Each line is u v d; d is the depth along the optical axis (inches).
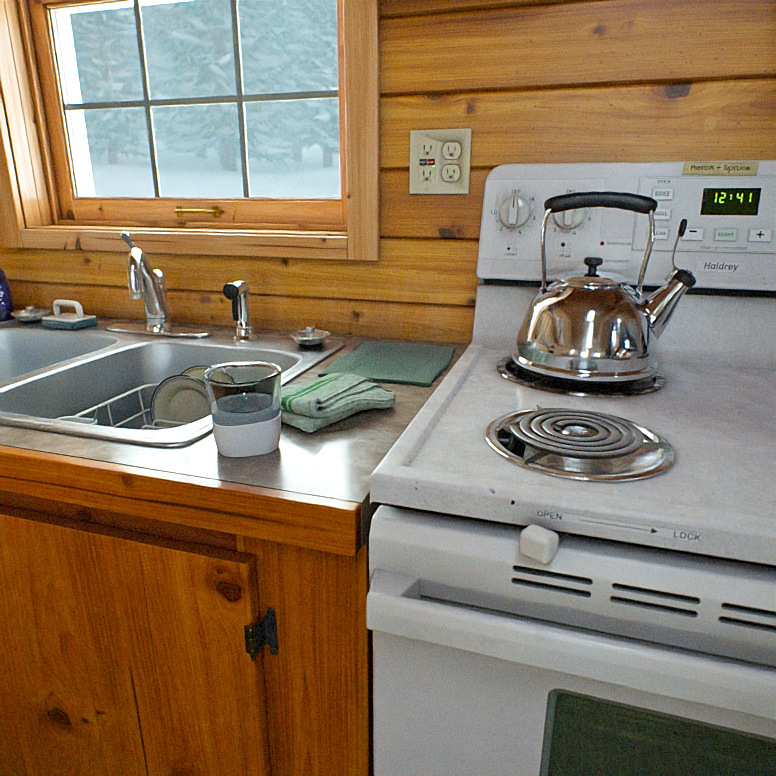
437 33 41.70
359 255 47.36
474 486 21.17
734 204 35.57
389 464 22.87
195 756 30.43
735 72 37.24
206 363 46.70
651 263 37.48
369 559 22.61
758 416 28.52
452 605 22.34
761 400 30.73
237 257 51.60
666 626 19.72
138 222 57.24
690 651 19.99
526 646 19.52
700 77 37.89
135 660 29.64
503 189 39.50
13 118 55.03
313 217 52.55
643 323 31.85
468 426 27.24
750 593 18.72
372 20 42.00
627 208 31.84
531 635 19.42
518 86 41.17
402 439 25.19
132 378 46.31
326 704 27.65
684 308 38.30
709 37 37.12
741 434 26.38
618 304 31.47
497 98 41.77
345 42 42.97
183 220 56.57
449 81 42.37
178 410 41.87
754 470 22.95
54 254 57.50
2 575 30.89
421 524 21.96
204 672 28.35
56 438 29.07
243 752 29.20
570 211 37.46
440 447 24.99
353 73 43.43
